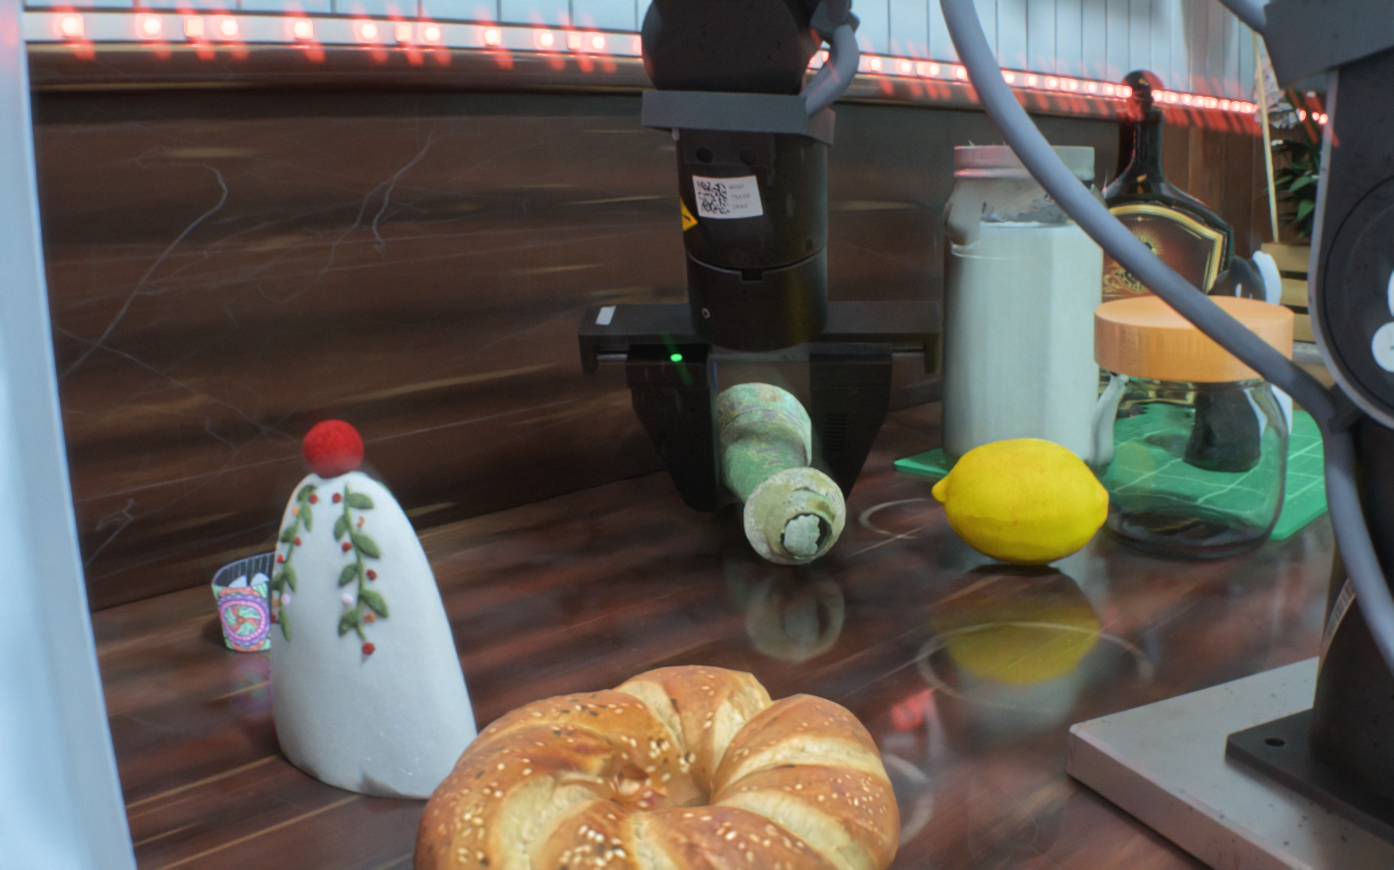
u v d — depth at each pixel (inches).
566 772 10.81
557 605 18.71
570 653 16.81
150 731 14.37
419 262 21.98
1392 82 9.11
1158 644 16.35
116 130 17.75
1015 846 11.53
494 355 23.45
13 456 2.48
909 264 32.43
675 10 16.17
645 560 20.80
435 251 22.18
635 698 12.03
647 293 25.99
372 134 20.90
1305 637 16.28
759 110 16.16
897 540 21.52
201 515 19.68
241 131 19.20
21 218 4.57
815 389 20.47
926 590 18.92
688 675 12.48
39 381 4.77
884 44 31.73
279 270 20.06
